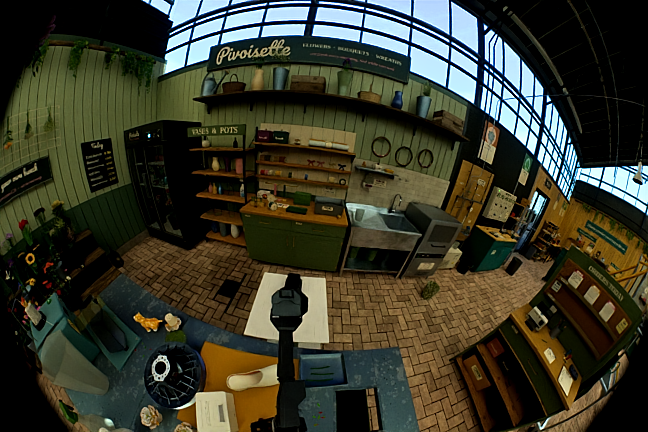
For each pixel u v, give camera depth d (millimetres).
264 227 1736
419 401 614
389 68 1381
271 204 1690
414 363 964
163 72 1229
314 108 1688
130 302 359
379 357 499
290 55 1332
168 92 1360
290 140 1827
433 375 809
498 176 1906
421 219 1819
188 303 1152
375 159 1937
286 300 409
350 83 1524
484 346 677
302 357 477
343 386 381
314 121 1744
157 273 1278
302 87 1367
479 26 787
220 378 310
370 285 1961
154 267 1329
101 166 734
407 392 336
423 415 488
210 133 1441
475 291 1795
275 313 384
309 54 1334
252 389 315
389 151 1832
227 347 435
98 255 606
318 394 346
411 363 972
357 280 2029
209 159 1918
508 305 1369
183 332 405
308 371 427
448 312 1498
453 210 2214
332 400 327
